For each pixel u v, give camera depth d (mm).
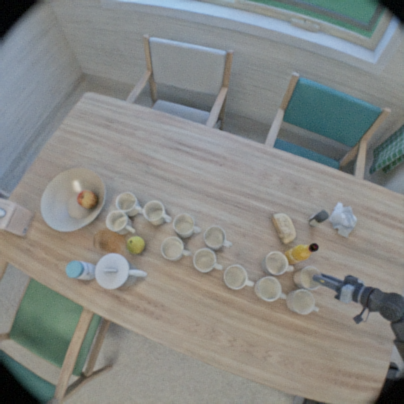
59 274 854
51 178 1011
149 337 782
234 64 1574
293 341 782
